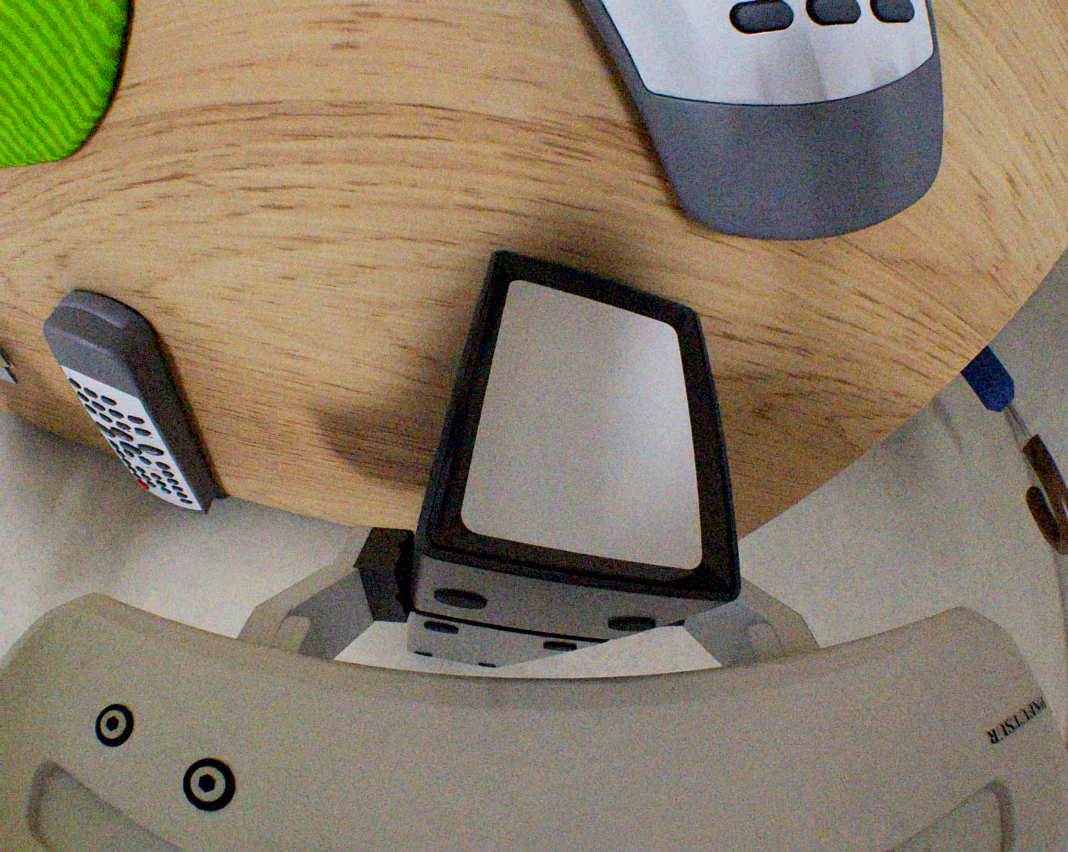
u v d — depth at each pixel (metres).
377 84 0.063
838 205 0.051
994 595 0.317
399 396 0.142
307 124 0.069
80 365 0.108
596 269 0.095
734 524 0.067
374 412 0.151
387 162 0.077
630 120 0.066
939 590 0.309
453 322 0.113
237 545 0.238
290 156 0.075
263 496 0.238
